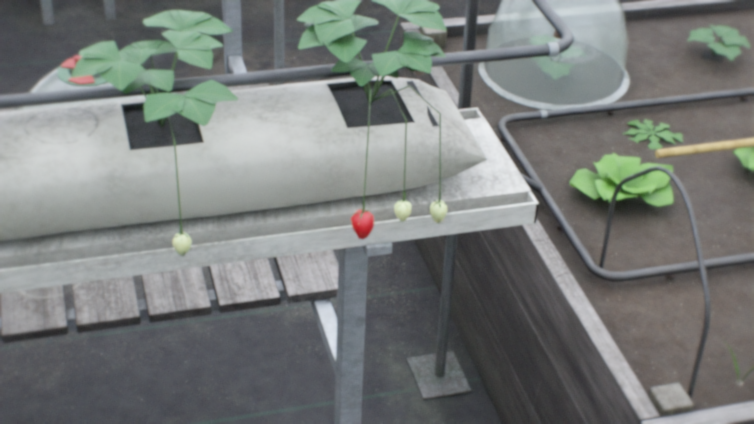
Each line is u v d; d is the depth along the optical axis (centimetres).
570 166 236.9
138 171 138.1
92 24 369.1
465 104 210.9
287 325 261.6
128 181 138.0
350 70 141.0
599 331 193.4
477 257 242.6
